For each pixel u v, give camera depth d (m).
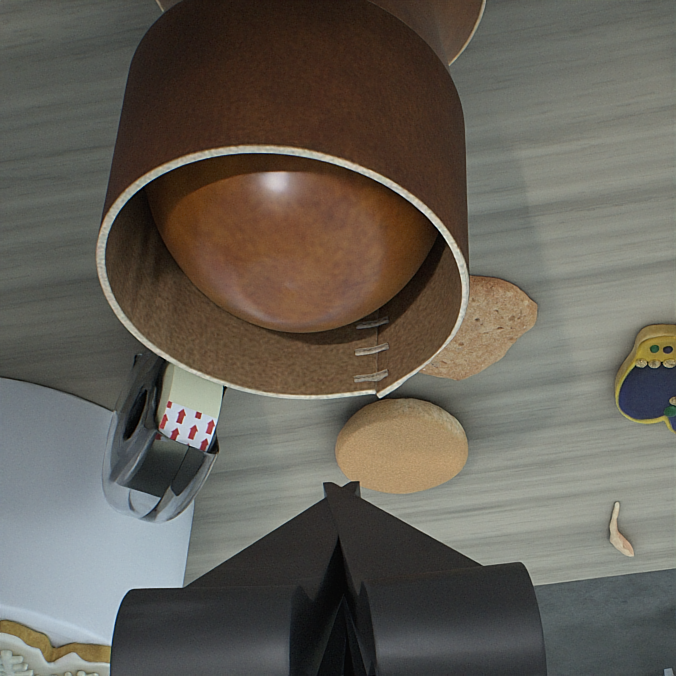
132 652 0.150
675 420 0.578
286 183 0.317
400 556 0.186
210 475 0.616
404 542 0.192
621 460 0.616
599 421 0.591
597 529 0.664
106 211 0.313
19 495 0.529
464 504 0.642
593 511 0.651
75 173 0.466
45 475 0.539
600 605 2.538
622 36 0.426
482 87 0.440
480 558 0.684
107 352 0.543
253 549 0.190
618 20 0.421
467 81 0.438
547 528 0.662
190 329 0.364
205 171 0.320
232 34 0.318
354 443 0.572
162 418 0.493
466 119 0.451
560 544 0.675
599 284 0.518
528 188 0.477
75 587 0.526
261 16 0.321
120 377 0.556
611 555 0.685
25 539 0.521
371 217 0.327
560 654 2.700
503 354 0.544
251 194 0.318
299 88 0.308
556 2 0.415
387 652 0.153
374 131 0.311
